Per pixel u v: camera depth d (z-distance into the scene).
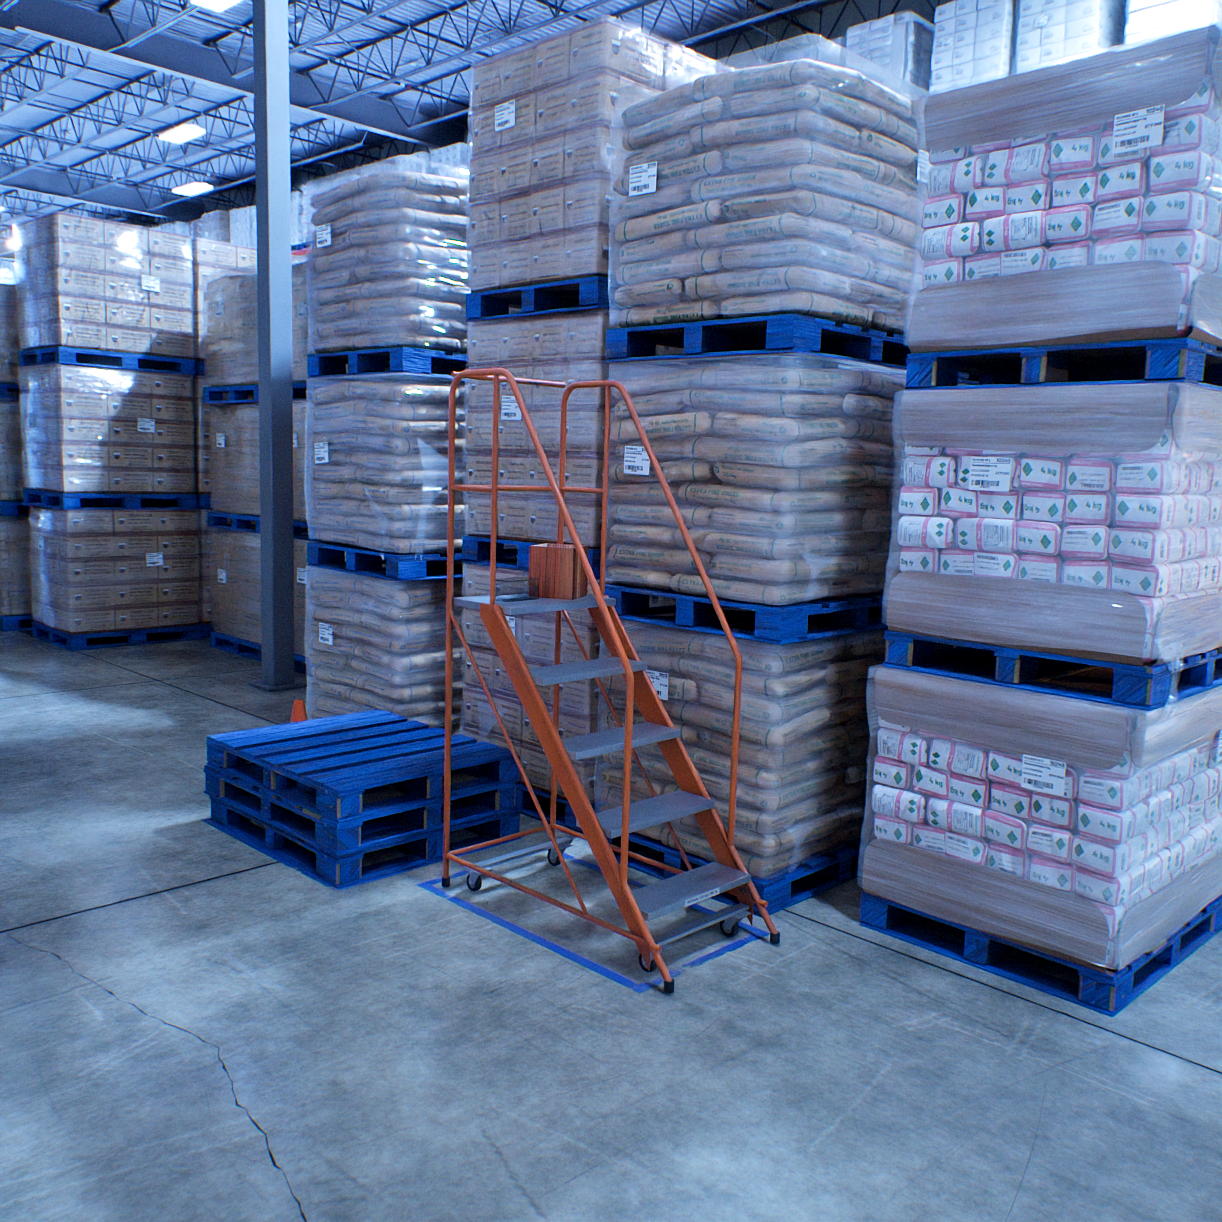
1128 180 3.719
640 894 4.191
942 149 4.162
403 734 5.775
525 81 5.540
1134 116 3.657
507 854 4.941
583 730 5.574
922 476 4.304
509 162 5.645
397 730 5.852
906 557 4.383
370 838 4.983
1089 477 3.862
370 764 5.189
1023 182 3.985
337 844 4.794
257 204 8.462
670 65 5.433
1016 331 4.010
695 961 4.221
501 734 6.033
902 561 4.397
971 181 4.092
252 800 5.477
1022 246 4.000
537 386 5.650
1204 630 4.075
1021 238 3.980
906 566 4.386
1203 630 4.067
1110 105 3.722
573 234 5.375
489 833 5.495
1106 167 3.831
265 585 8.810
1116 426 3.764
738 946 4.366
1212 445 3.928
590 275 5.314
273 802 5.150
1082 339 3.856
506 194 5.688
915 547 4.359
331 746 5.492
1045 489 3.990
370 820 5.305
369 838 4.983
